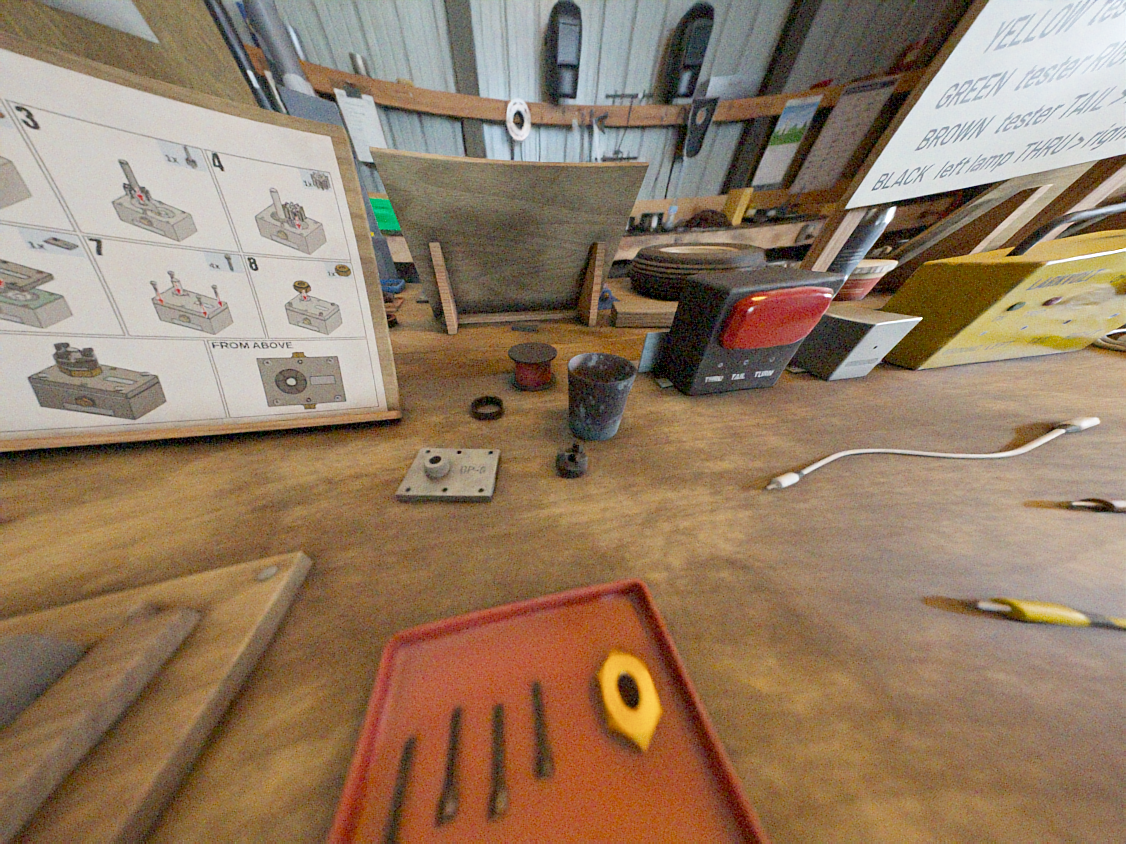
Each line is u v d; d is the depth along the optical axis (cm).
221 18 129.9
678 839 13.9
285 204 33.7
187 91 32.3
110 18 192.9
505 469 30.8
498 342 60.6
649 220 217.0
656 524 25.5
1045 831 15.9
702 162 275.1
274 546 24.2
